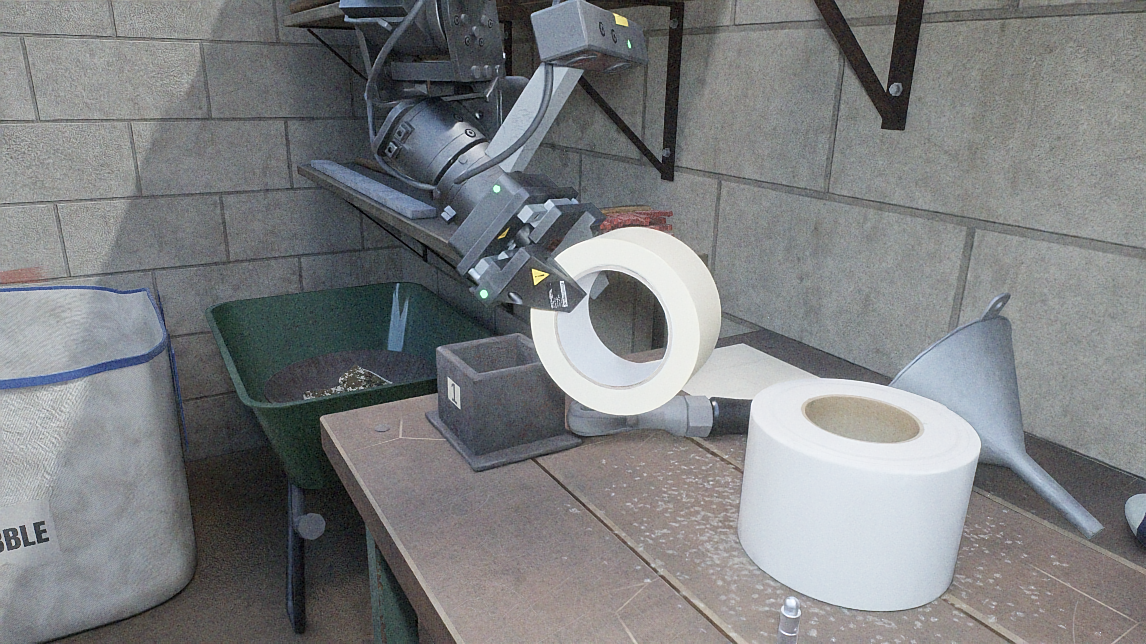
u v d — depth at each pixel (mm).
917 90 851
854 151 936
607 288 1475
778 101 1030
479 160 493
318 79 2281
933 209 856
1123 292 703
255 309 2048
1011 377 636
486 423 680
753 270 1119
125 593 1687
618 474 672
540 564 545
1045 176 747
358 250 2491
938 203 849
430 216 1436
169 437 1726
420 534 578
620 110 1351
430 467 676
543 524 594
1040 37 732
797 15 981
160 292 2228
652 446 724
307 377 1966
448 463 683
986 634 485
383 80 520
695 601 514
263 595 1809
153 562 1713
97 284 2140
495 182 469
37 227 2032
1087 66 701
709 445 730
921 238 874
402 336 2221
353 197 1716
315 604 1782
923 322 888
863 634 483
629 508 620
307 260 2417
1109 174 698
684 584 528
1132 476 719
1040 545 579
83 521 1599
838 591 504
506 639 473
